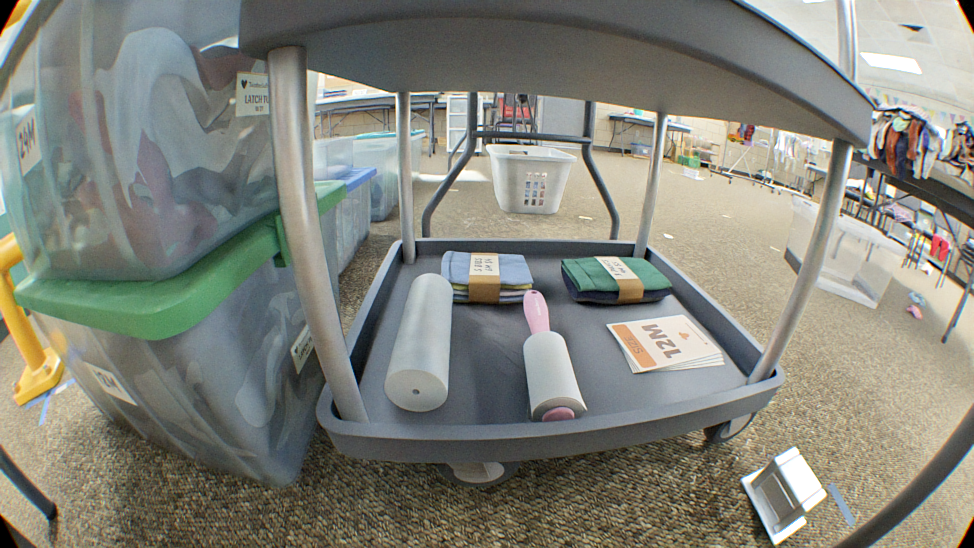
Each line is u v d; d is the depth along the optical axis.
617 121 5.369
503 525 0.311
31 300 0.108
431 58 0.217
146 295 0.156
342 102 2.974
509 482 0.367
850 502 0.198
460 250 0.642
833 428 0.339
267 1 0.098
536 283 0.559
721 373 0.345
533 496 0.348
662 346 0.396
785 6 2.140
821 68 0.117
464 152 0.824
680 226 1.435
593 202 1.728
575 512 0.323
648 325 0.440
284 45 0.125
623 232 1.282
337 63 0.199
